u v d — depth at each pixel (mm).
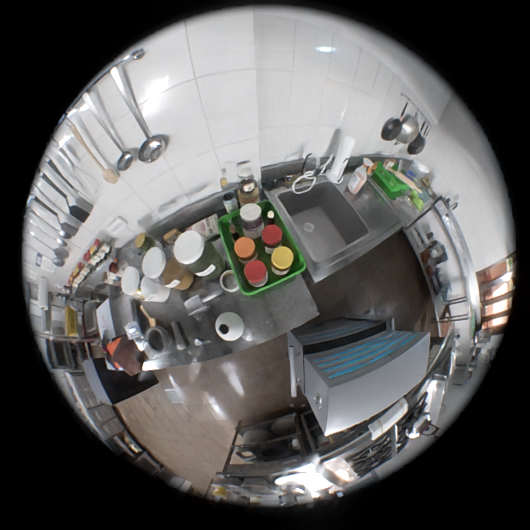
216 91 224
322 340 646
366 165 590
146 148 269
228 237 642
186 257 384
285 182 804
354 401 245
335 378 326
